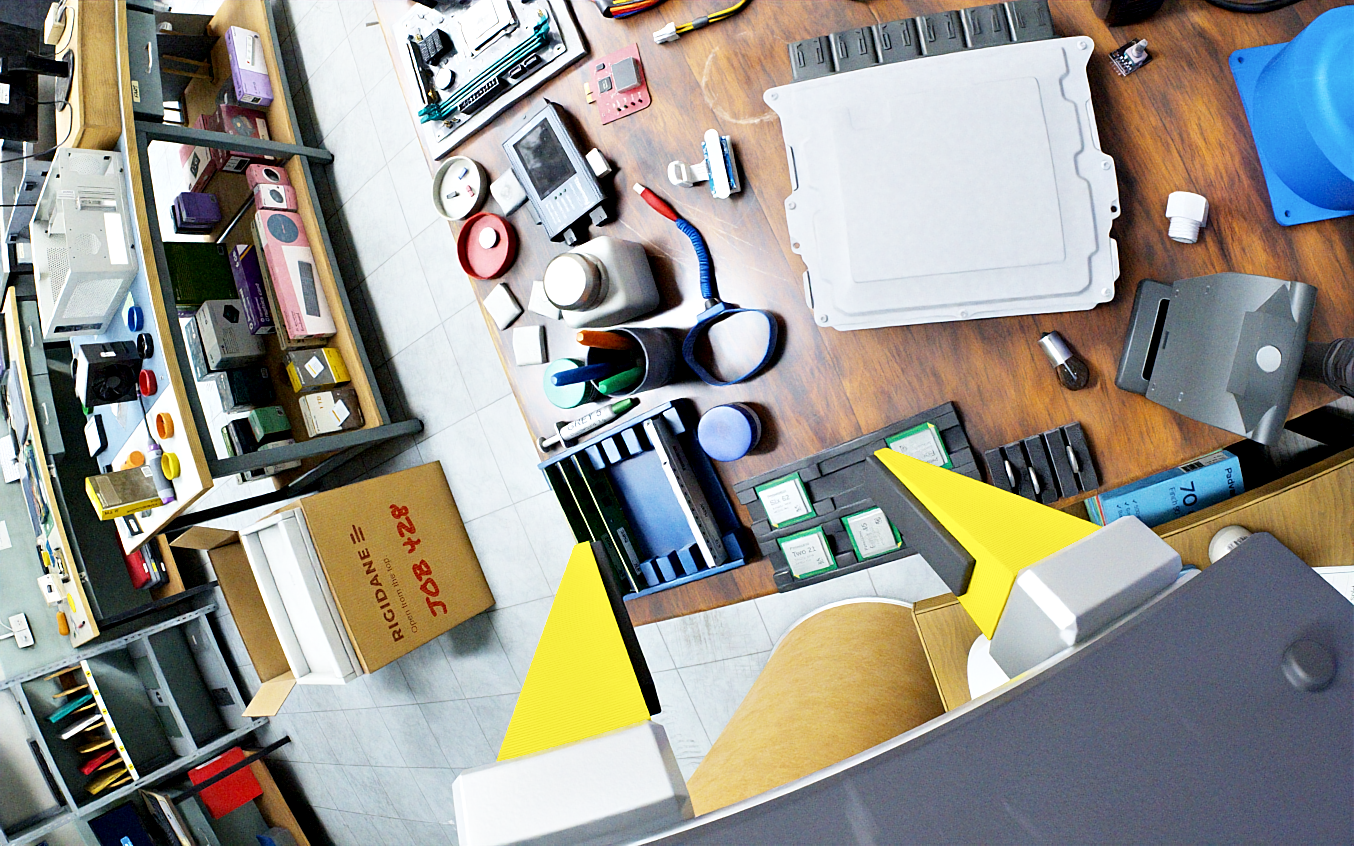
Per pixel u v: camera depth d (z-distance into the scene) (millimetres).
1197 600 56
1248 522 481
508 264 588
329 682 1482
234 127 1796
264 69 1896
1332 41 223
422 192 1852
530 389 603
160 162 2683
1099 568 72
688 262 514
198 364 1998
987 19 351
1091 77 357
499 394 1823
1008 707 52
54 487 2249
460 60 570
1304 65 237
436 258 1861
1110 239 346
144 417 1349
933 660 646
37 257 1325
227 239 2123
